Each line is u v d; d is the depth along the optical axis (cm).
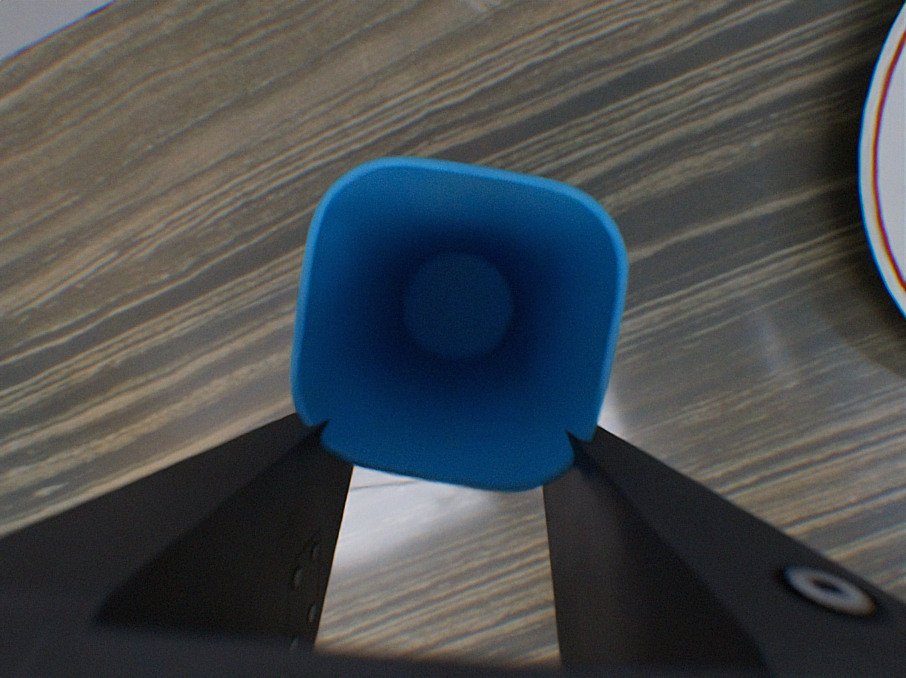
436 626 20.6
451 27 17.7
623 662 6.1
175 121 18.5
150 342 19.5
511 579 20.2
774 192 17.9
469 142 18.1
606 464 7.7
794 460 19.1
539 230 11.5
